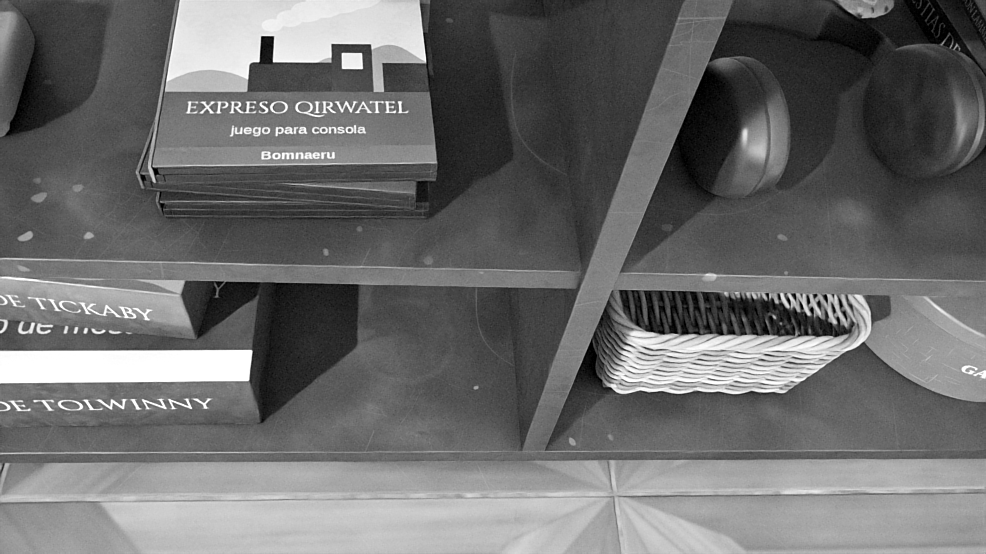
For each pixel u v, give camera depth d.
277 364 0.617
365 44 0.438
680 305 0.682
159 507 0.601
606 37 0.376
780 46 0.547
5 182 0.408
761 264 0.431
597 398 0.630
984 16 0.538
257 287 0.574
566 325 0.450
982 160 0.500
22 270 0.390
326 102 0.408
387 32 0.446
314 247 0.406
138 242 0.396
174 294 0.500
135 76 0.463
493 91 0.489
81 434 0.568
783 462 0.679
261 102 0.403
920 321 0.630
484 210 0.432
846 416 0.645
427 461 0.645
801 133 0.497
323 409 0.599
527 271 0.412
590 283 0.415
